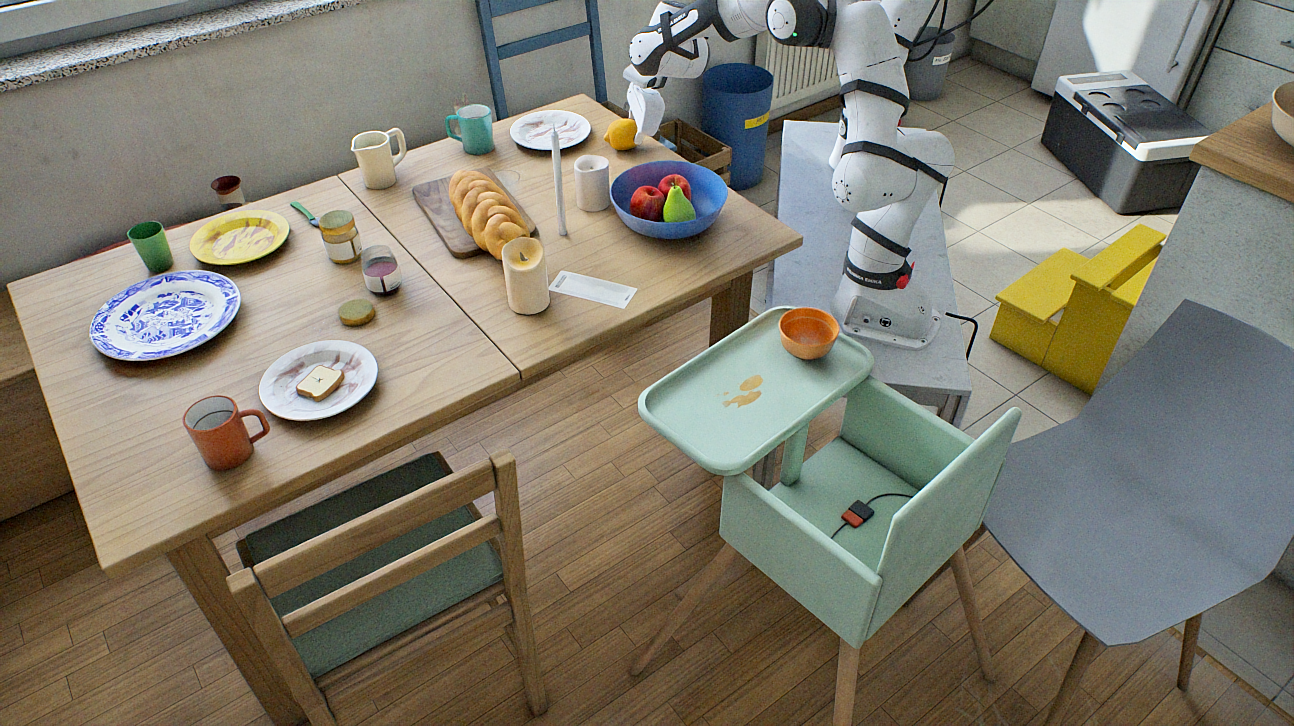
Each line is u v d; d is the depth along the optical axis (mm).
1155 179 3156
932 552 1413
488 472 1263
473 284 1758
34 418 2115
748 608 2056
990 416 2502
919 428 1551
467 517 1672
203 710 1887
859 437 1685
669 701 1891
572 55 2923
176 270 1803
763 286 2955
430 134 2766
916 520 1240
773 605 2061
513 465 1274
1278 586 2084
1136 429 1772
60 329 1668
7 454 2124
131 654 1986
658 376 2637
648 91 2063
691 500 2291
